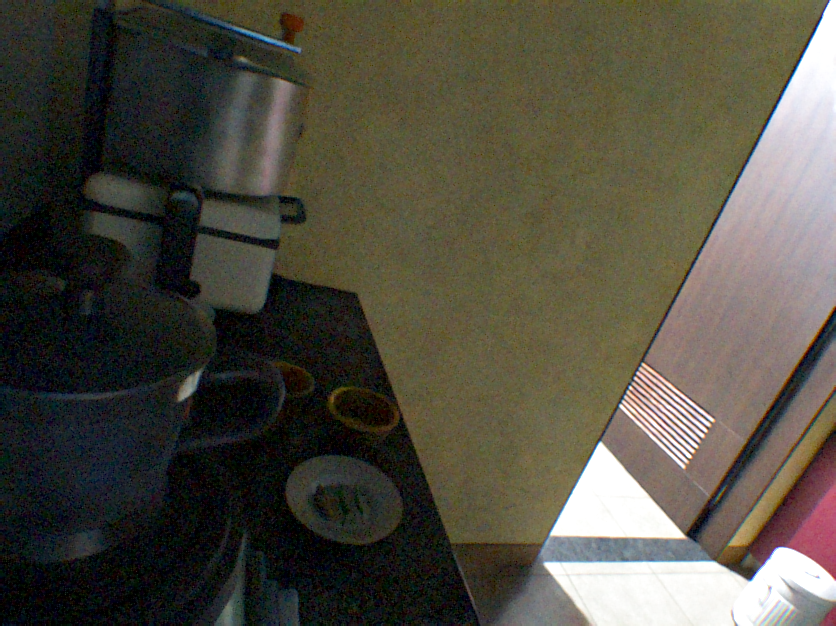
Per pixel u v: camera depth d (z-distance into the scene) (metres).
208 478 0.300
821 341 1.989
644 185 1.246
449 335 1.292
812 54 2.011
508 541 1.702
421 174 1.097
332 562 0.503
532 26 1.023
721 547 2.075
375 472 0.618
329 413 0.662
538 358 1.396
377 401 0.720
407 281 1.198
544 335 1.367
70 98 0.884
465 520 1.604
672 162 1.237
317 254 1.116
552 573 1.768
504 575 1.694
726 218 2.251
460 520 1.599
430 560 0.543
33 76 0.794
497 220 1.188
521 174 1.154
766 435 1.989
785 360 1.930
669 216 1.303
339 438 0.661
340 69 0.971
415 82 1.014
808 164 1.963
